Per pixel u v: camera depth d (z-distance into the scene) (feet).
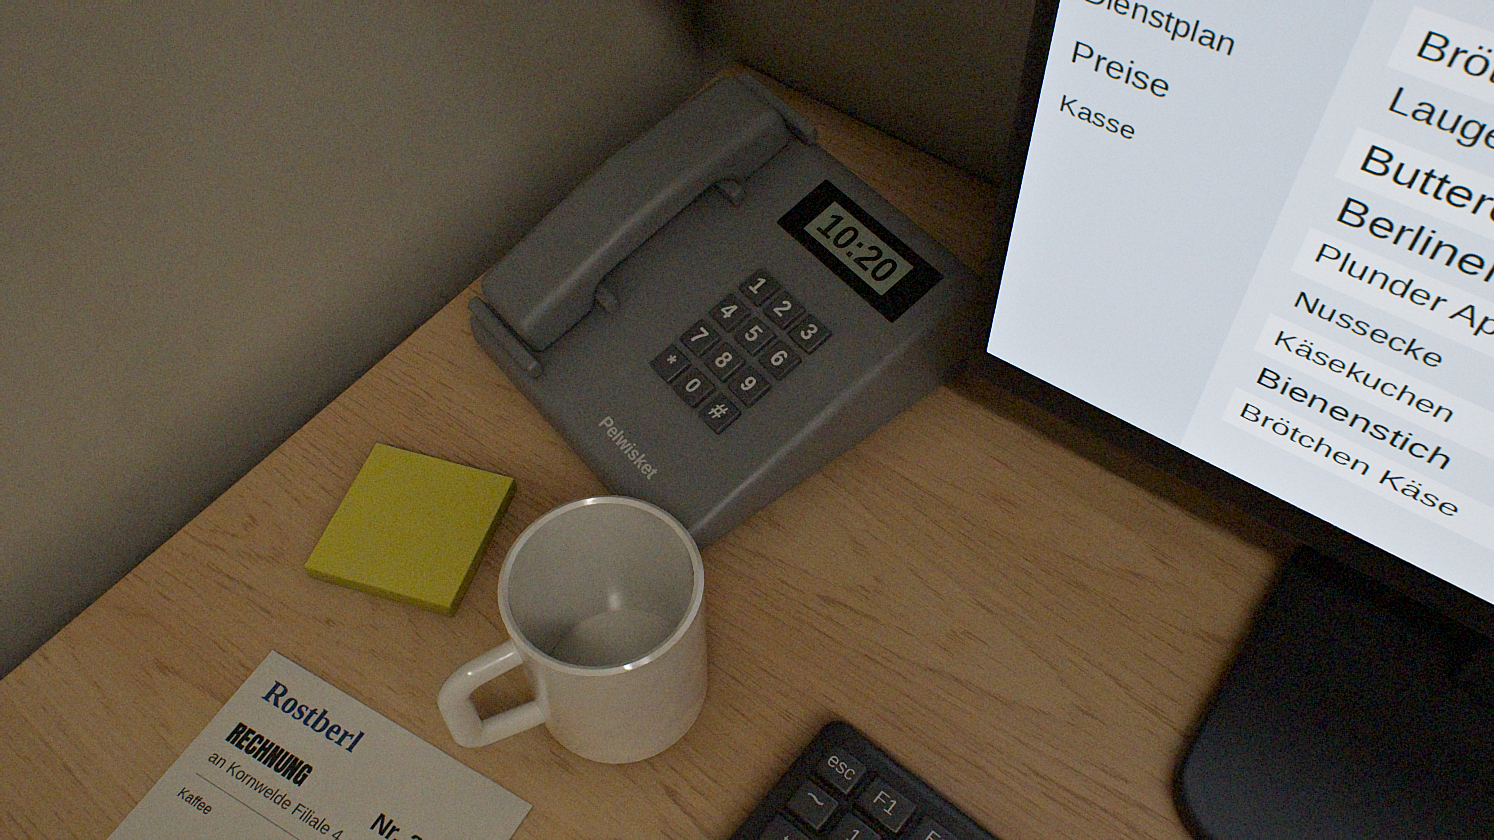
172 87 1.850
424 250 2.467
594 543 1.878
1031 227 1.622
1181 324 1.584
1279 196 1.380
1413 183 1.281
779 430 2.097
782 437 2.091
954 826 1.787
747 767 1.906
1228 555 2.105
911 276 2.160
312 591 2.085
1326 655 1.954
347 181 2.215
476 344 2.380
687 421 2.143
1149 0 1.314
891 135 2.712
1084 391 1.771
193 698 1.981
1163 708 1.953
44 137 1.731
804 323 2.158
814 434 2.099
